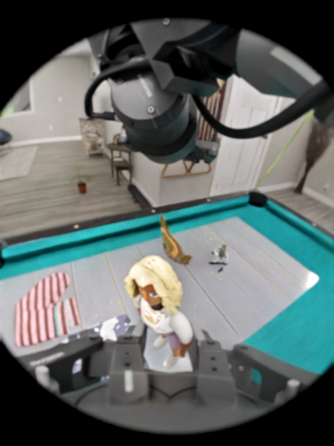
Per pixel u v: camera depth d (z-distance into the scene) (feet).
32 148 13.541
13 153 12.281
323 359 1.163
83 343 0.280
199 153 0.929
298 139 9.272
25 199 7.156
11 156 11.714
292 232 2.604
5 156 11.794
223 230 2.462
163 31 0.223
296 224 2.677
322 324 1.426
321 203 10.082
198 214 2.645
